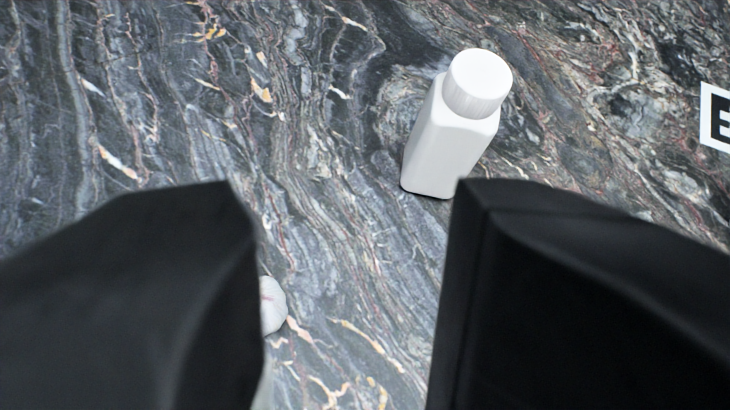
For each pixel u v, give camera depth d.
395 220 0.489
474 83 0.381
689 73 0.644
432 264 0.476
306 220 0.474
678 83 0.634
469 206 0.075
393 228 0.485
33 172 0.450
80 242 0.055
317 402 0.409
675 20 0.683
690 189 0.566
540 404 0.059
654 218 0.541
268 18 0.569
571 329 0.052
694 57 0.659
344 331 0.436
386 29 0.592
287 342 0.424
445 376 0.090
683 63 0.650
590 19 0.657
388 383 0.424
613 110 0.597
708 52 0.667
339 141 0.516
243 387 0.055
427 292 0.464
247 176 0.483
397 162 0.517
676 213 0.548
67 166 0.457
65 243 0.055
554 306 0.054
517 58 0.607
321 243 0.466
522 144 0.554
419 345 0.442
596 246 0.055
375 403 0.416
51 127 0.470
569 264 0.051
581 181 0.546
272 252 0.455
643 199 0.549
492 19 0.628
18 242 0.423
